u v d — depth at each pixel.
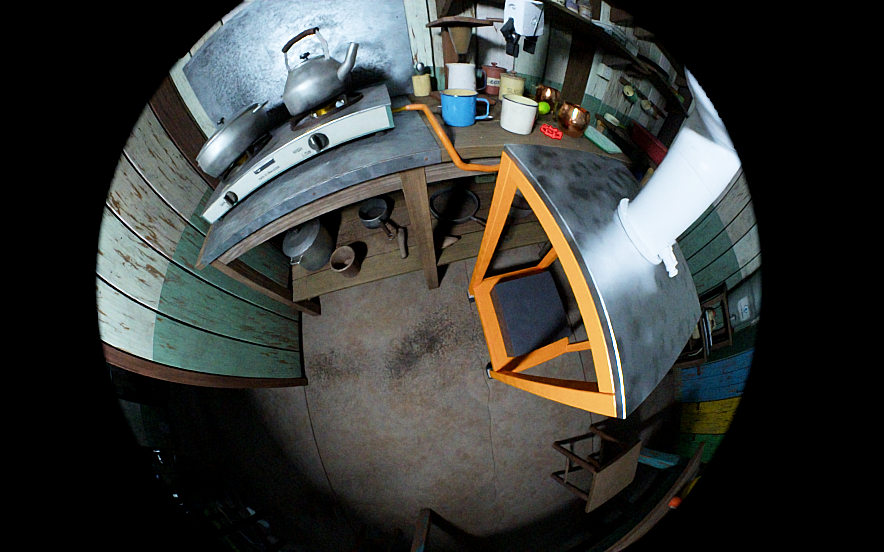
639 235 0.159
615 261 0.162
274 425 0.774
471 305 1.002
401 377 0.892
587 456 0.548
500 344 0.707
